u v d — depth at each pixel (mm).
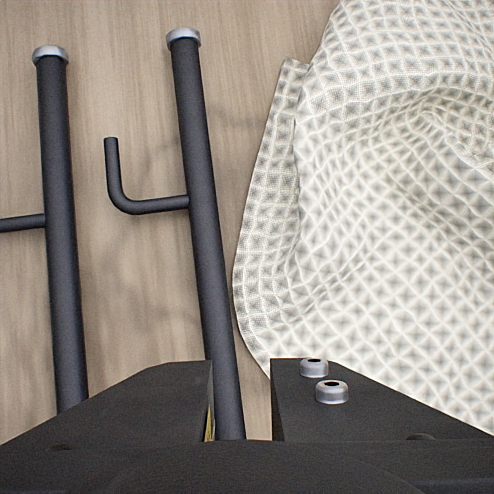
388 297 326
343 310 326
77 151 352
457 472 70
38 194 347
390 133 345
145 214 344
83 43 367
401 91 324
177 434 104
